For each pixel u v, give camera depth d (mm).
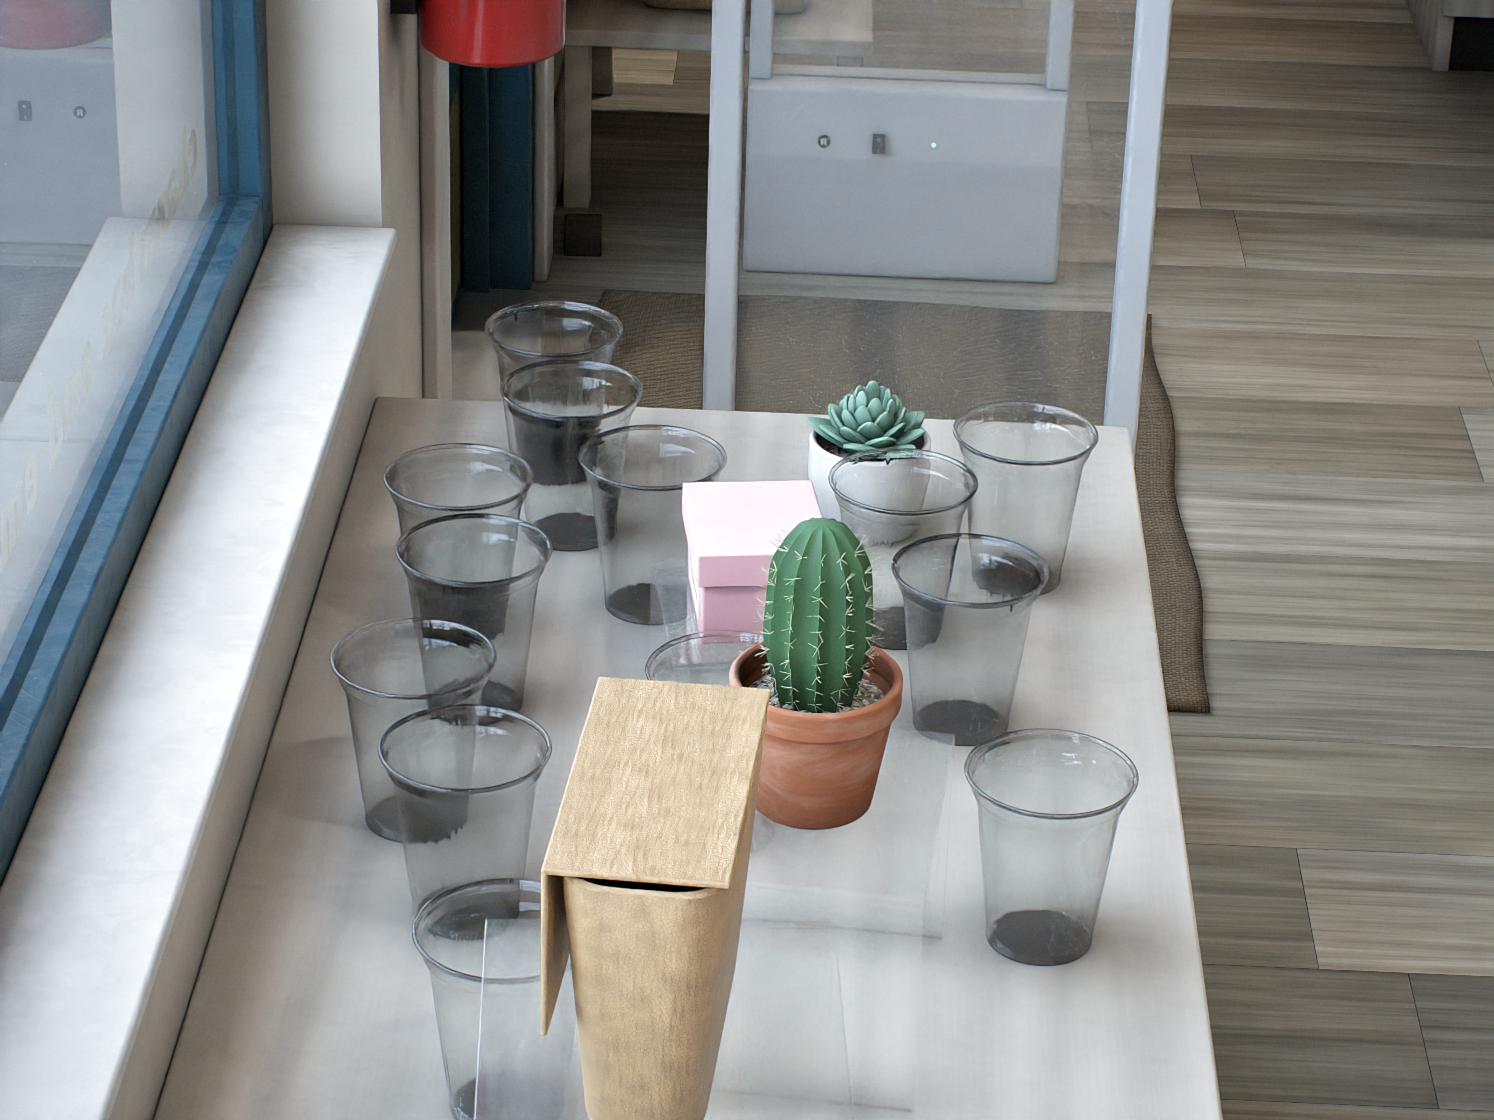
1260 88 4654
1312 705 3204
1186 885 2081
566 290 3996
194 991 1958
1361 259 4143
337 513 2469
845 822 1875
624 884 1604
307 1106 1866
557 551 2436
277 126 2614
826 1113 1874
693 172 4330
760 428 2619
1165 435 3684
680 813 1487
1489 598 3398
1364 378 3844
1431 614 3366
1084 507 2518
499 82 3874
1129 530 2488
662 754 1530
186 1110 1860
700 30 4116
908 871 2086
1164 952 2018
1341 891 2930
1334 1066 2710
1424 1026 2761
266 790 2147
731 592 2153
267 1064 1899
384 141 2642
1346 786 3080
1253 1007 2777
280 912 2029
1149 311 3990
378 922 2023
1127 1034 1946
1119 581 2420
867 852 2104
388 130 2663
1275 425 3731
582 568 2415
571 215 4178
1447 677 3258
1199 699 3195
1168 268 4102
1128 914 2052
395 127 2704
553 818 2128
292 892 2048
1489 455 3681
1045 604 2387
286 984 1965
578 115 4163
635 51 4714
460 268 3953
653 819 1482
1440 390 3822
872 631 1854
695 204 4237
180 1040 1916
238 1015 1938
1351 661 3280
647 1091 1493
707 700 1572
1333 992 2799
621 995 1469
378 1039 1922
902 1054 1923
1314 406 3776
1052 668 2309
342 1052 1910
